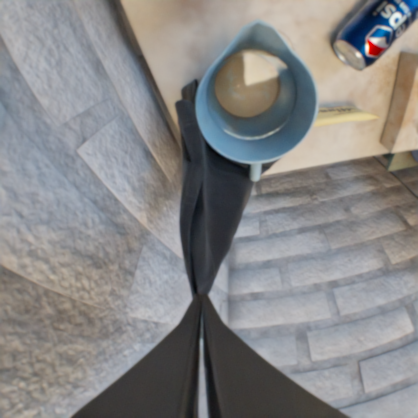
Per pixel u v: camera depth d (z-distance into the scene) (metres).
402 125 0.202
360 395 0.183
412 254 0.341
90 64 0.117
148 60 0.186
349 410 0.168
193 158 0.108
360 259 0.392
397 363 0.195
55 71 0.083
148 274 0.160
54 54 0.079
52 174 0.084
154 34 0.164
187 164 0.094
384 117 0.234
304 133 0.138
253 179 0.185
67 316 0.072
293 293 0.392
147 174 0.195
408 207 0.439
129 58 0.174
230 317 0.386
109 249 0.121
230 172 0.202
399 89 0.184
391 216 0.440
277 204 0.613
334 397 0.198
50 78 0.080
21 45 0.053
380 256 0.378
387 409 0.137
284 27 0.161
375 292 0.322
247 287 0.434
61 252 0.081
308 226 0.519
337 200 0.552
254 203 0.645
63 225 0.087
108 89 0.143
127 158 0.163
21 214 0.061
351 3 0.127
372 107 0.225
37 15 0.056
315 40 0.168
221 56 0.095
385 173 0.564
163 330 0.156
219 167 0.207
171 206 0.239
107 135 0.138
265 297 0.404
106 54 0.134
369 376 0.202
